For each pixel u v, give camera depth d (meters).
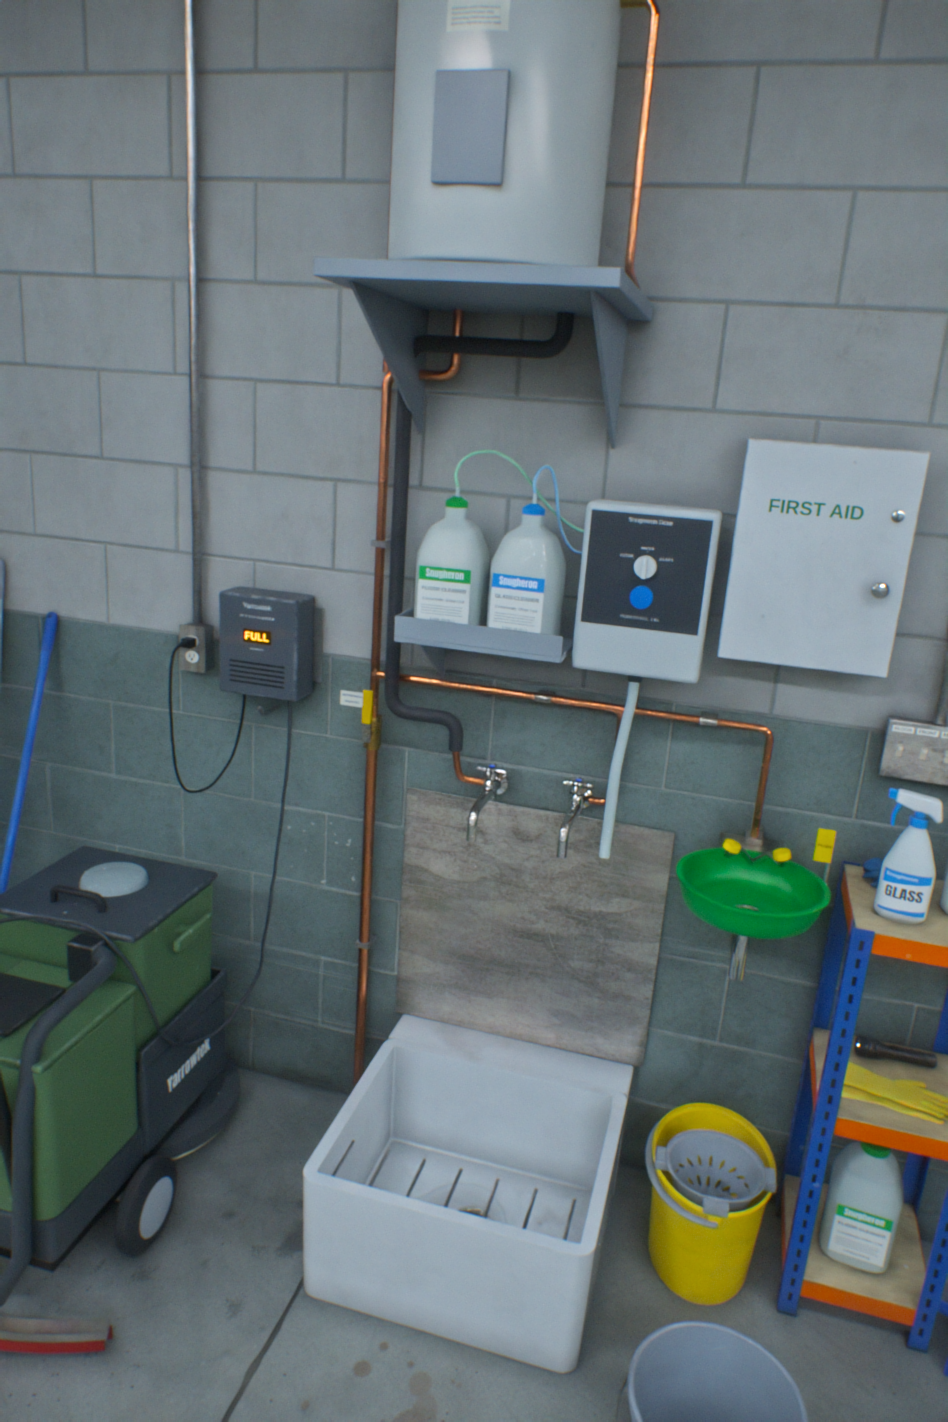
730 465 2.001
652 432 2.025
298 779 2.466
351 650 2.335
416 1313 1.997
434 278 1.613
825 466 1.822
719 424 1.986
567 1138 2.357
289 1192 2.340
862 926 1.865
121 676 2.528
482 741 2.305
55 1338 1.876
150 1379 1.871
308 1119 2.585
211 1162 2.415
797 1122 2.335
